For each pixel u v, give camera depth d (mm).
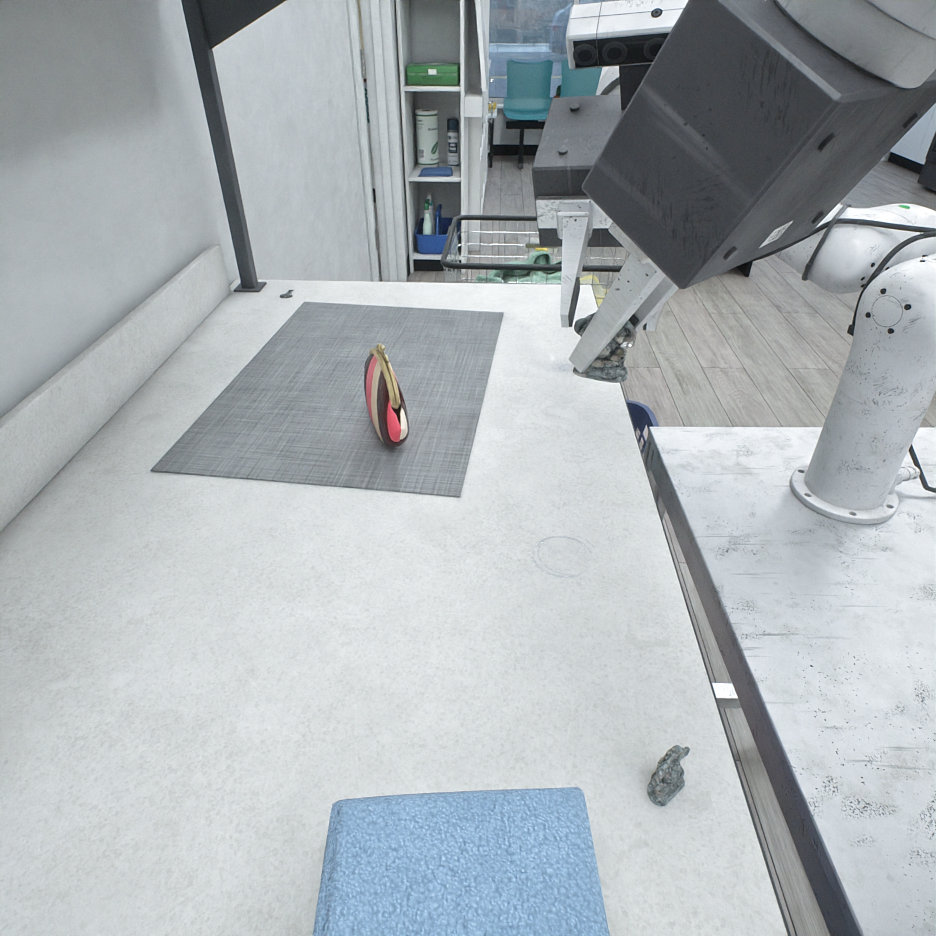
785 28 224
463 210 3668
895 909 494
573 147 430
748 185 232
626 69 425
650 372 2842
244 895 413
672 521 920
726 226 243
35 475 738
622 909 406
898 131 282
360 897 363
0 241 718
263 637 575
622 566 646
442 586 624
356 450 809
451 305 1199
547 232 465
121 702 524
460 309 1184
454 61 3628
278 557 657
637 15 400
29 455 728
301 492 744
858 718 620
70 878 422
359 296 1236
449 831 388
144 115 995
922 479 889
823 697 637
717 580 763
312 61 1848
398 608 602
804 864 563
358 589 621
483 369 986
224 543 675
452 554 660
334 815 401
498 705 519
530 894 360
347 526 696
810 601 737
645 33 398
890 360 743
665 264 265
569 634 577
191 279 1092
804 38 226
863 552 802
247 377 966
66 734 502
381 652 561
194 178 1156
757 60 217
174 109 1084
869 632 702
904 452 810
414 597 613
